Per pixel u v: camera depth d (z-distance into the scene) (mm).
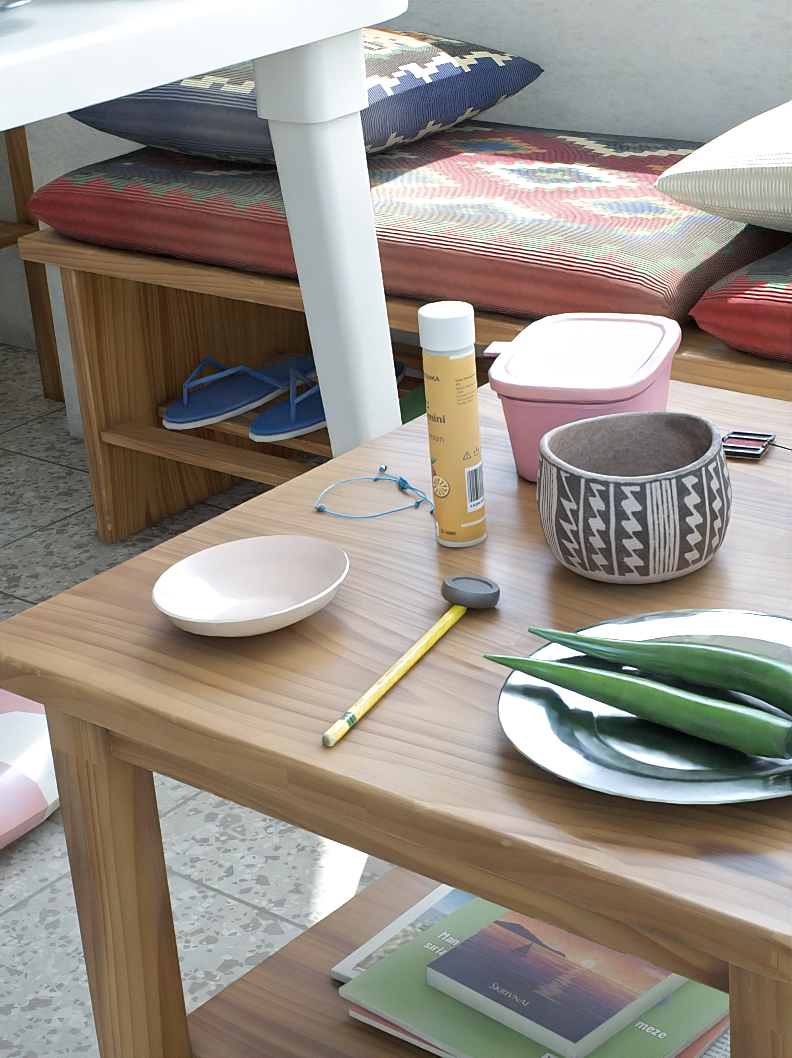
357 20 1573
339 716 1093
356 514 1337
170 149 2270
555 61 2359
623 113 2325
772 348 1761
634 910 934
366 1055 1319
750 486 1330
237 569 1238
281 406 2387
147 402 2448
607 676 1055
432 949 1387
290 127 1661
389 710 1095
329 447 2298
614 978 1319
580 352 1371
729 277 1798
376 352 1742
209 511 2523
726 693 1072
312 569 1230
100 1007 1309
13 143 2799
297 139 1662
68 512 2554
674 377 1828
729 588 1197
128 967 1274
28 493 2621
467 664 1136
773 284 1754
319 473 1407
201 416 2381
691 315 1798
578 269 1867
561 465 1186
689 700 1027
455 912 1424
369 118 2135
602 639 1098
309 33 1536
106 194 2238
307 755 1058
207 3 1465
